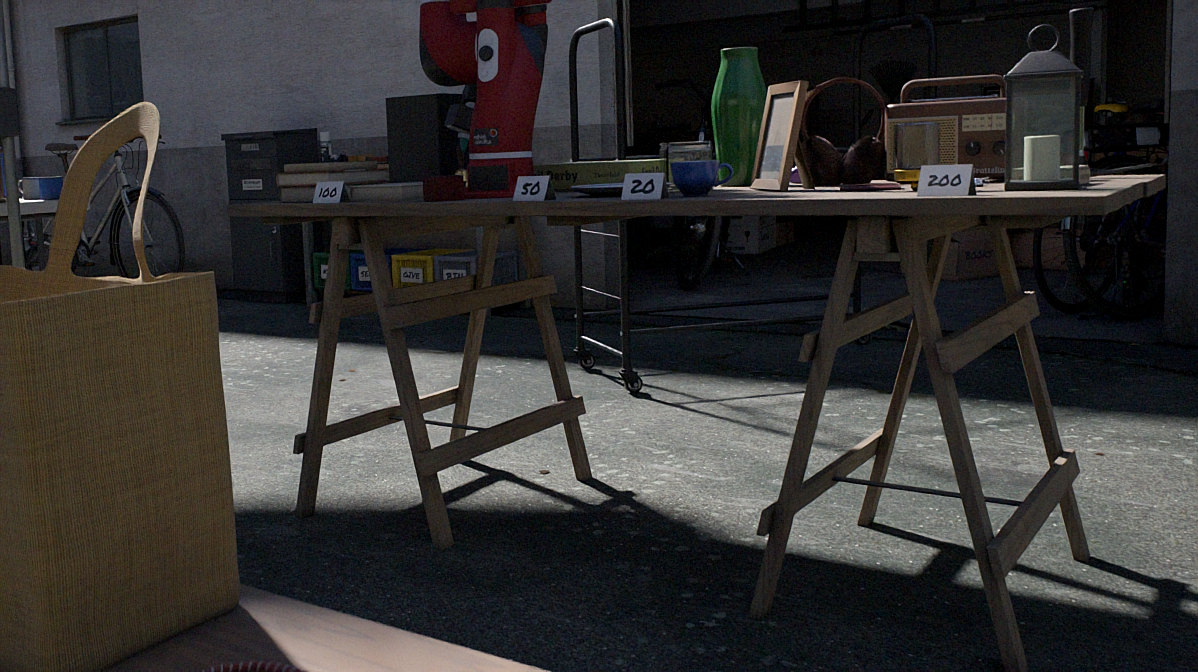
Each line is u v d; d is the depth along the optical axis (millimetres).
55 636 801
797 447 1939
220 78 7551
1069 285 6189
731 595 2139
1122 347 4398
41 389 788
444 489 2897
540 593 2188
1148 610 1995
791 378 4070
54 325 799
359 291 6422
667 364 4432
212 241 7787
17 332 776
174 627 889
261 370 4671
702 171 2019
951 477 2817
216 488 916
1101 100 8845
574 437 2923
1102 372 3950
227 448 927
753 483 2837
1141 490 2657
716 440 3262
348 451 3314
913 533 2432
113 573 837
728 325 3992
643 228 8660
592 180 2515
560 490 2846
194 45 7668
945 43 11618
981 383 3861
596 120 5877
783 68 12662
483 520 2638
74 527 808
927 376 4008
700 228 6616
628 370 3912
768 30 12715
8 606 826
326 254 6532
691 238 6666
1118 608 2009
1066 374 3939
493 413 3723
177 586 891
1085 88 2114
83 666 819
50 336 795
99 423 829
